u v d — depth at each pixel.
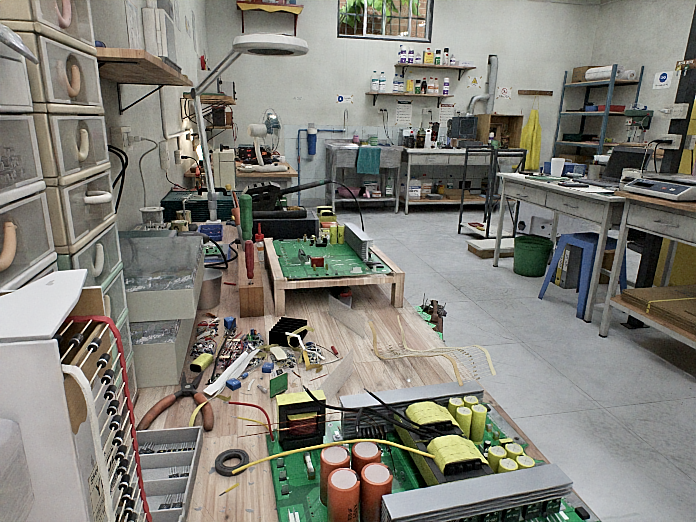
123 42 1.542
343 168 5.872
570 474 1.566
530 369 2.228
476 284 3.375
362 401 0.559
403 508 0.406
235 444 0.556
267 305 0.969
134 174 1.623
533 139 6.385
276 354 0.749
